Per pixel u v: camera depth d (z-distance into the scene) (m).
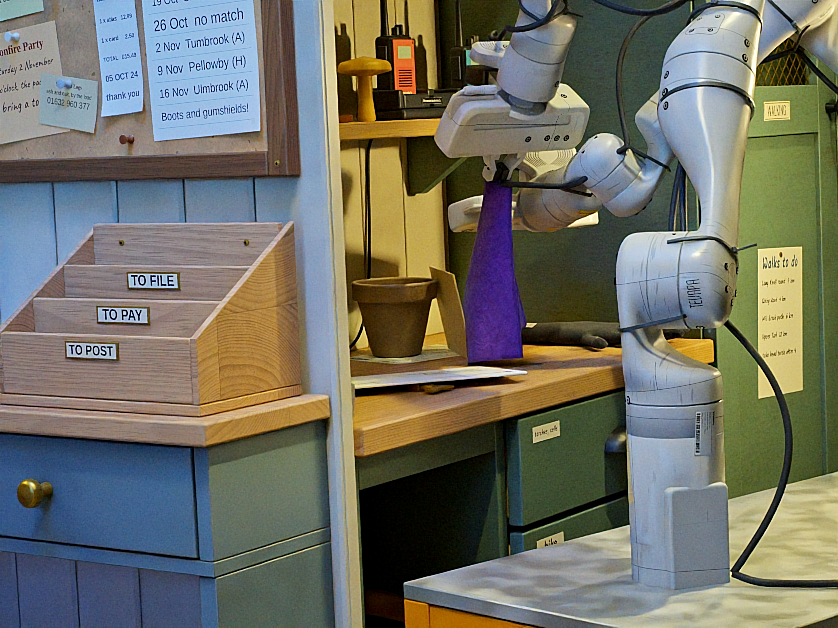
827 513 2.211
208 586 1.918
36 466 2.029
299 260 2.047
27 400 2.044
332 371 2.038
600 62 2.783
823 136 3.000
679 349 2.640
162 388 1.937
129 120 2.141
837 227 3.048
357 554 2.071
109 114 2.149
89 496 1.991
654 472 1.897
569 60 2.811
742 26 1.989
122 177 2.144
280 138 2.017
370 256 2.783
